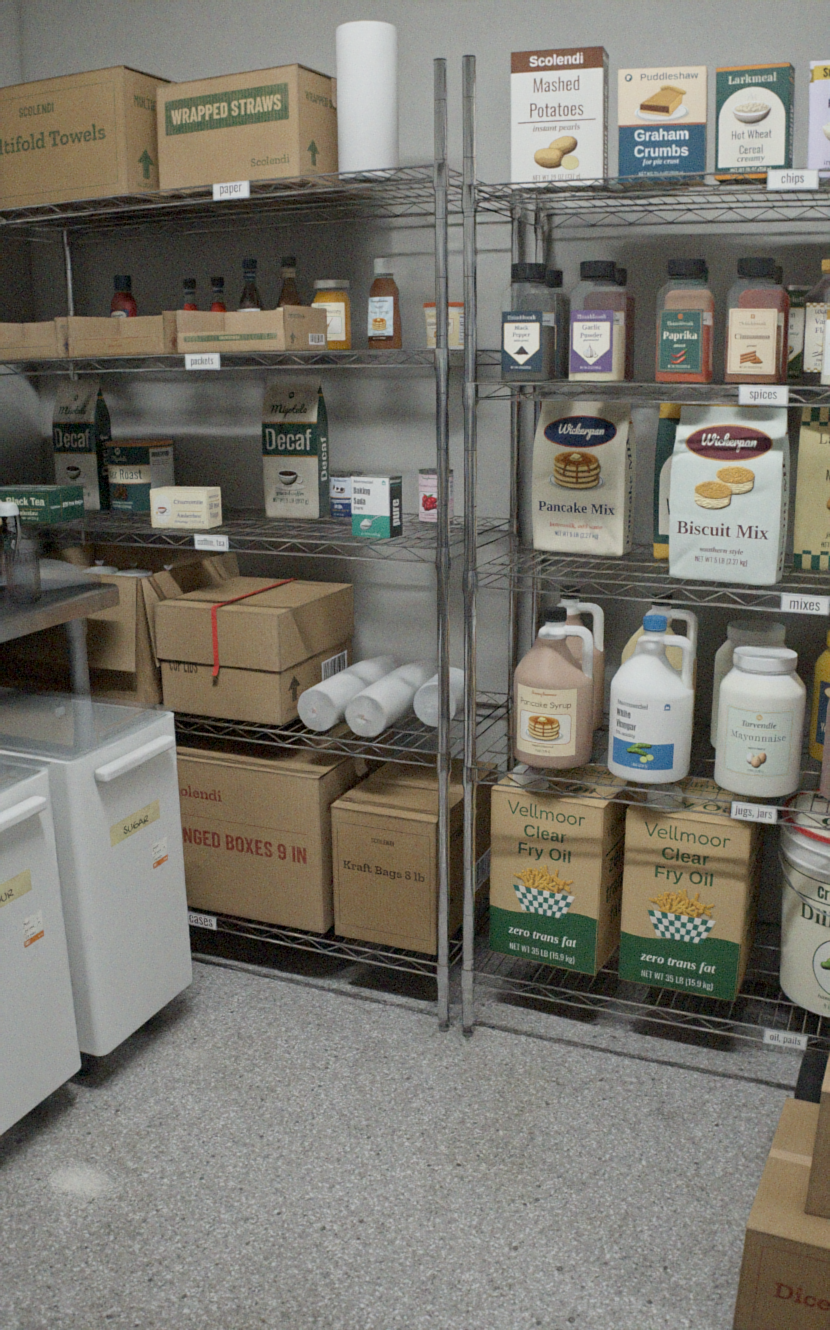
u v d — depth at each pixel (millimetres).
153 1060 2307
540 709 2171
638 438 2410
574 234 2360
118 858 2138
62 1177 1953
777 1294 1549
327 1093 2200
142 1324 1633
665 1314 1640
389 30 2045
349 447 2686
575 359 1993
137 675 2530
